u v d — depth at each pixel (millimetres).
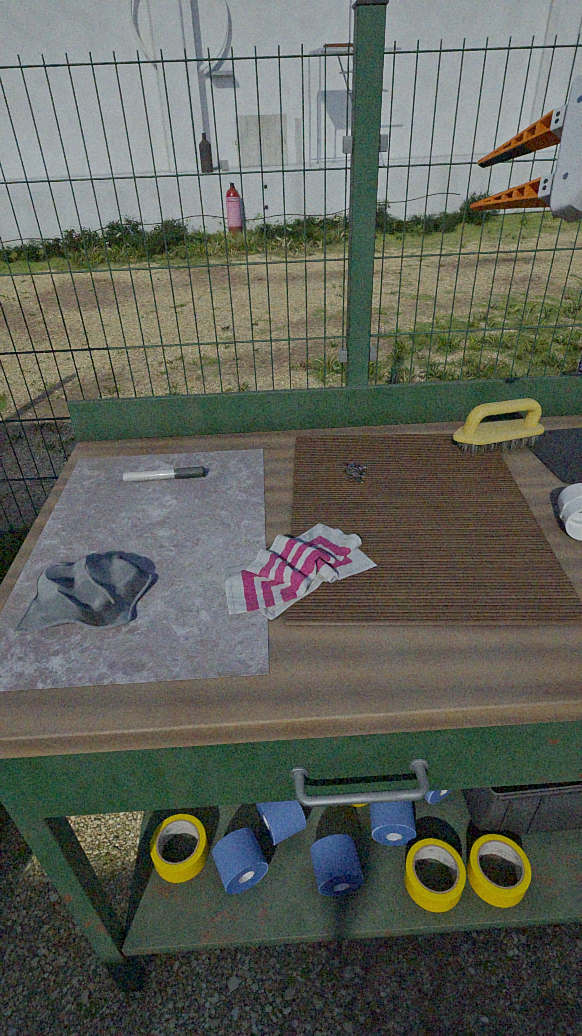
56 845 759
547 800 1052
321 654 646
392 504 878
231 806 1194
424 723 592
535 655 635
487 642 653
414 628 674
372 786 685
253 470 982
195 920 1027
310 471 967
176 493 930
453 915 1021
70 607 690
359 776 671
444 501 880
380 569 755
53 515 890
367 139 1291
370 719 583
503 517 841
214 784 664
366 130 1281
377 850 1114
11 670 641
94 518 880
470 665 627
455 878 1047
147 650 658
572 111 518
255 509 885
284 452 1033
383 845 1121
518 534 807
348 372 1612
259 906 1042
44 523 875
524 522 829
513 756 663
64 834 781
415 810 1175
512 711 588
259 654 648
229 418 1082
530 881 1061
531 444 1018
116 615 690
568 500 798
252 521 859
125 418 1070
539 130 557
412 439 1048
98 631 685
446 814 1166
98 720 585
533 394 1086
